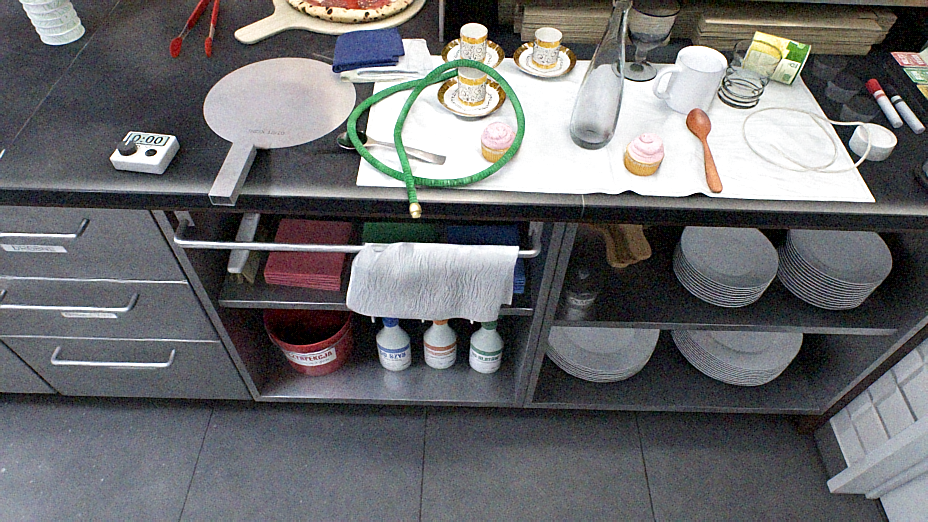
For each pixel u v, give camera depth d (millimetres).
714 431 1679
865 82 1179
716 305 1316
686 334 1586
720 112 1100
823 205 955
